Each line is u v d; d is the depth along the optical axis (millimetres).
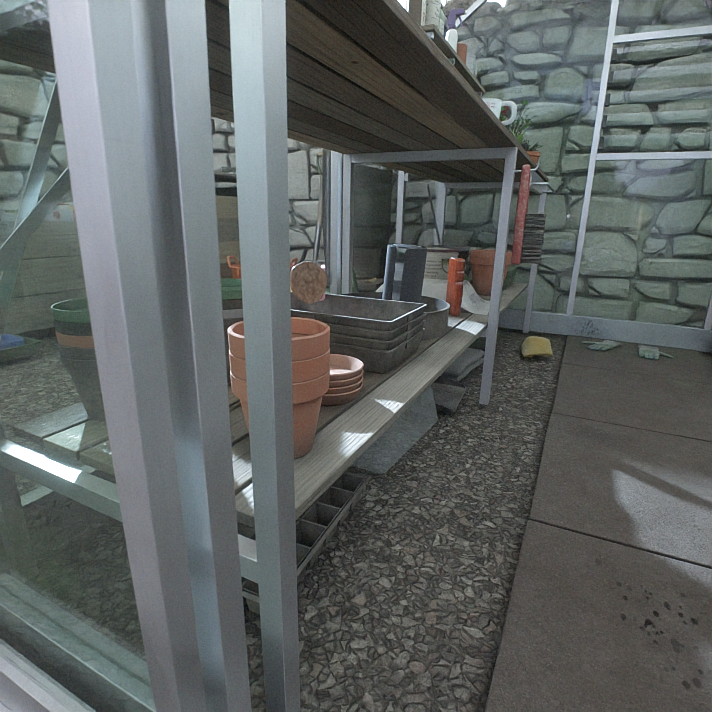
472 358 1811
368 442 662
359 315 1163
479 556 841
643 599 715
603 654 621
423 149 1356
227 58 608
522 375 1854
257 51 301
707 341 2180
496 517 954
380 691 592
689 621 674
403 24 491
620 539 855
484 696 587
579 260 2347
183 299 272
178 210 256
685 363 1984
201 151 260
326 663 629
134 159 231
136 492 277
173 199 256
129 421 261
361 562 821
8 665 503
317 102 835
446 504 996
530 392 1669
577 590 733
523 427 1381
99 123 212
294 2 445
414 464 1158
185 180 253
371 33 517
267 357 366
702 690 570
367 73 662
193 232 265
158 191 259
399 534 897
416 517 950
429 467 1145
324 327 597
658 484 1041
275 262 348
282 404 387
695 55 2042
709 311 2151
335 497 927
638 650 627
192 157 255
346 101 823
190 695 335
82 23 201
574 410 1453
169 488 287
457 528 918
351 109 885
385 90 747
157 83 240
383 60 606
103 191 223
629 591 731
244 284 357
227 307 803
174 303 276
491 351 1442
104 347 254
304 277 1046
